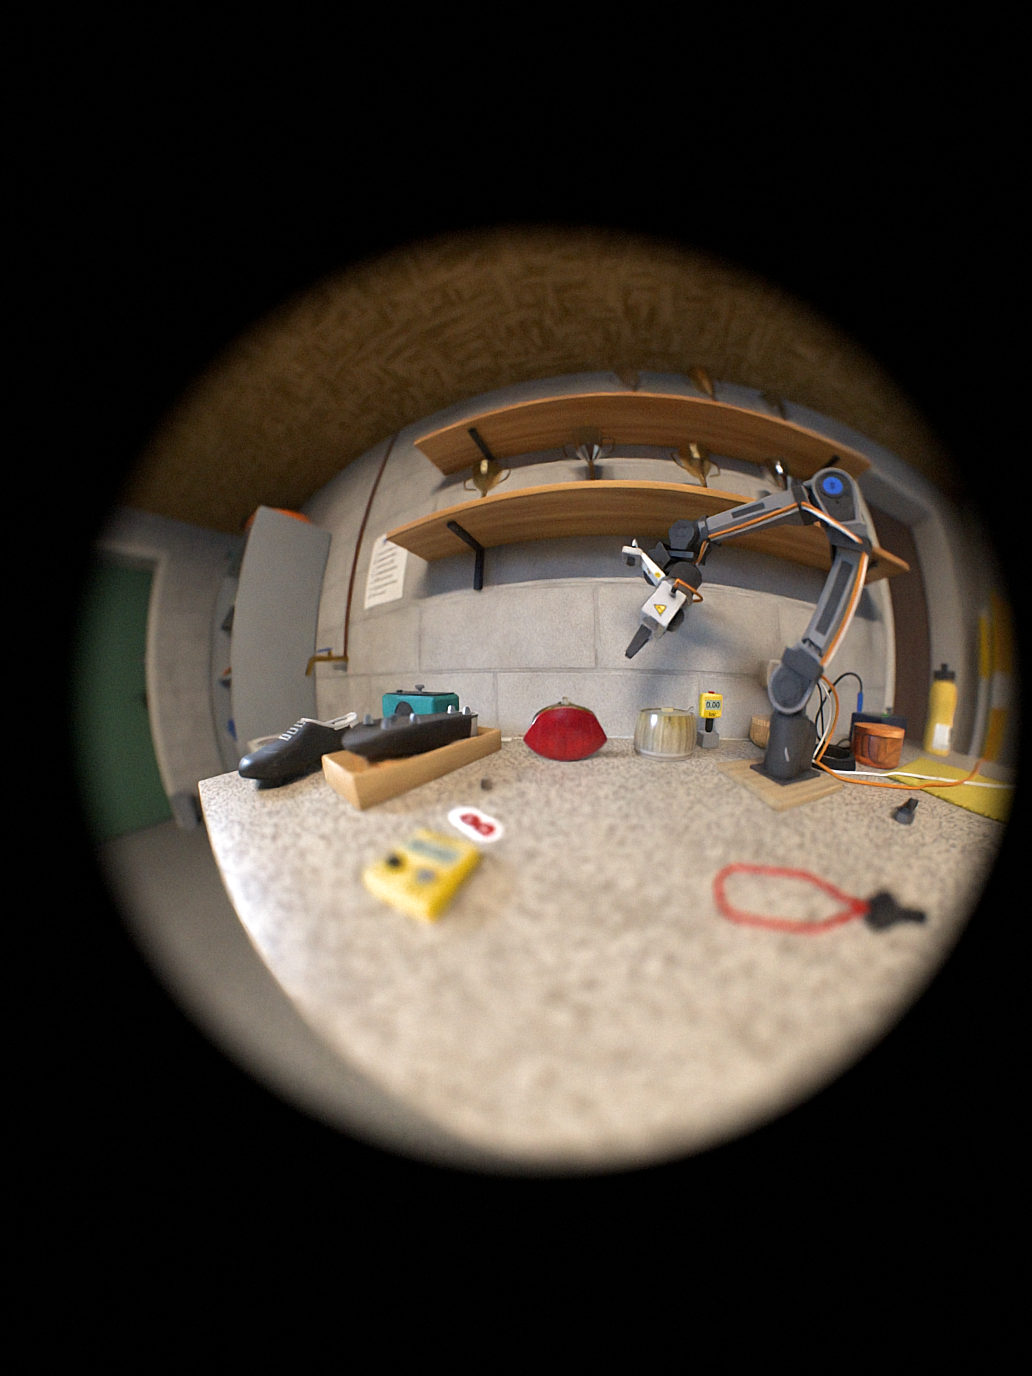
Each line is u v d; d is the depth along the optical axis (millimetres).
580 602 580
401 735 289
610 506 414
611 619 568
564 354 356
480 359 360
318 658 643
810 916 56
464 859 146
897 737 138
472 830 204
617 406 338
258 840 105
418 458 651
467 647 658
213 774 775
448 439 450
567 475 544
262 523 411
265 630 569
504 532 537
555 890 140
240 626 451
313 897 85
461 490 621
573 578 578
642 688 567
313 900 82
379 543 711
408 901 100
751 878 111
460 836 200
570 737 402
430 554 611
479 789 303
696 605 515
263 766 182
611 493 369
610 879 147
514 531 535
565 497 395
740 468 404
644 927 99
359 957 60
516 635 624
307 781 243
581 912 118
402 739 292
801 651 196
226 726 723
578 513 452
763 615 468
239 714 474
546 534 553
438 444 462
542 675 618
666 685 553
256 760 177
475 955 83
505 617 626
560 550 577
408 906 98
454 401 572
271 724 625
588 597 575
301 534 617
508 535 553
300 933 55
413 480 662
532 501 410
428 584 672
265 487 555
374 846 161
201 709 720
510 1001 57
